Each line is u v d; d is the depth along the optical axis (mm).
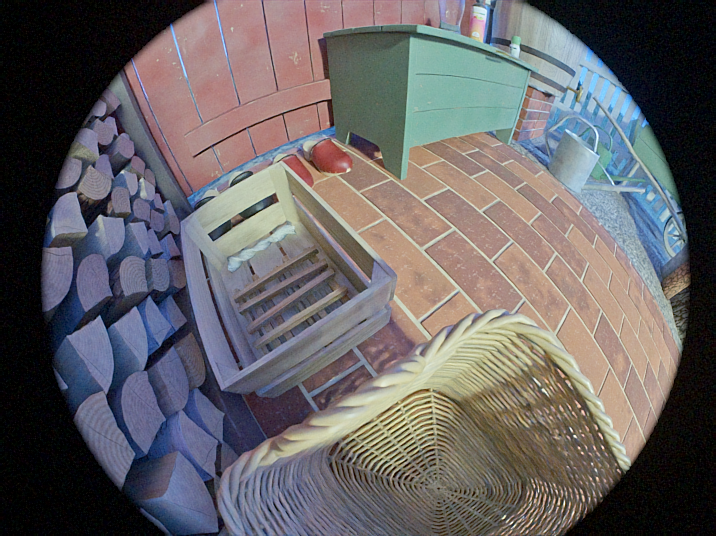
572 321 388
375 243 500
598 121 777
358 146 723
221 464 172
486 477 246
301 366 304
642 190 343
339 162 575
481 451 277
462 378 267
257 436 283
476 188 604
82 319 93
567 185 658
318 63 488
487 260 475
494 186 616
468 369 241
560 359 125
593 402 97
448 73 369
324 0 270
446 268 467
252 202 422
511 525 158
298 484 181
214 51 270
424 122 482
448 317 413
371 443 300
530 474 210
